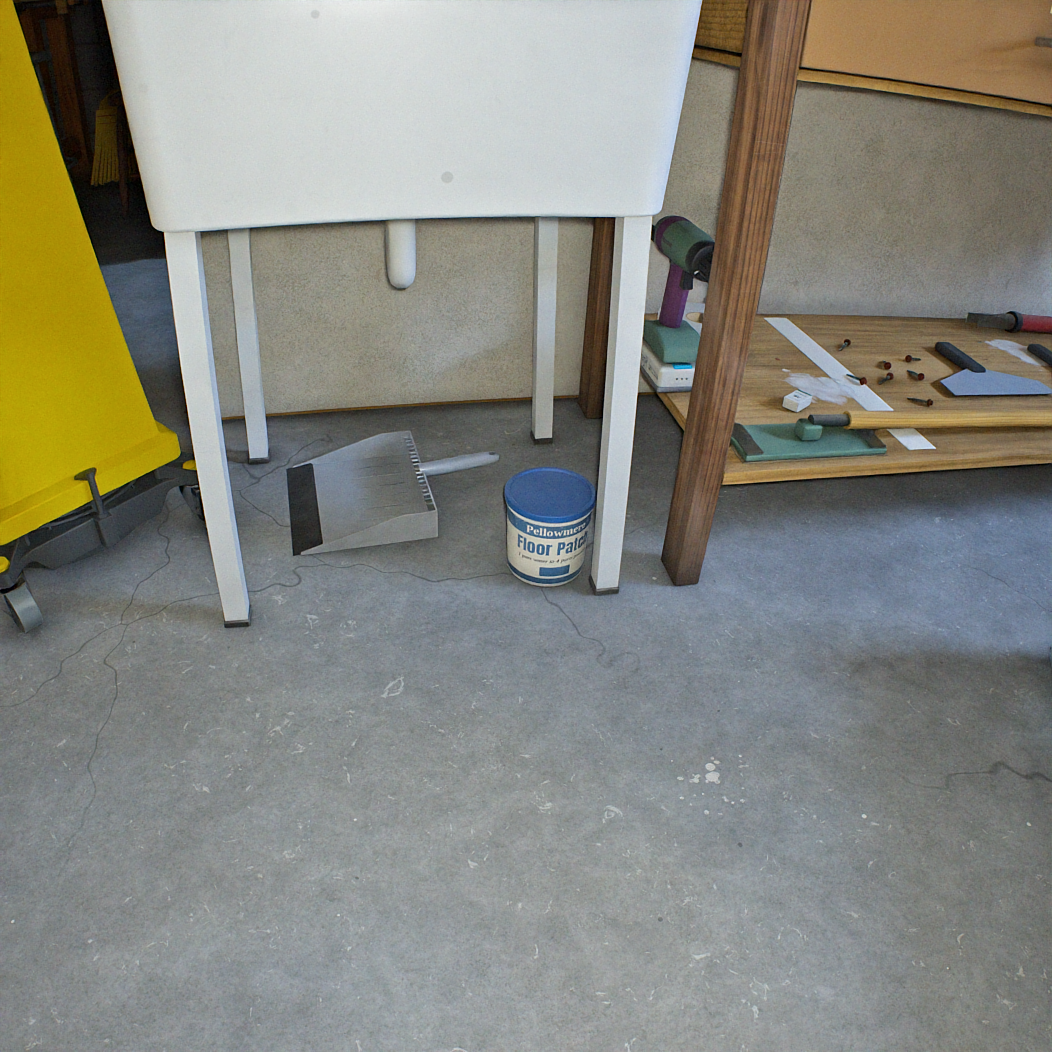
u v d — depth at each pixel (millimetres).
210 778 815
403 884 730
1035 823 785
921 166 1375
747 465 1023
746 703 937
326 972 651
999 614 1079
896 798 820
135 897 692
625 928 699
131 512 1090
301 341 1382
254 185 681
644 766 858
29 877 694
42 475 977
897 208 1422
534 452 1393
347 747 864
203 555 1126
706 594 1101
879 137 1329
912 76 736
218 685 926
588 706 929
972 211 1449
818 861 757
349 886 724
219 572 954
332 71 630
